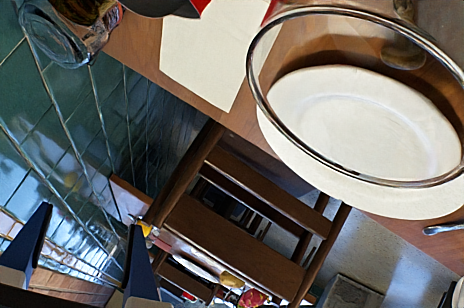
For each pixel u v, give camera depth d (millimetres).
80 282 1868
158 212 893
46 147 755
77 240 1384
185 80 509
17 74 528
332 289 3405
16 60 507
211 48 426
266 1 335
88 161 1048
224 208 1750
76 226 1275
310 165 506
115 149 1229
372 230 2439
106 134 1066
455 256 532
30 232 161
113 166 1317
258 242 927
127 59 561
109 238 1980
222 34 399
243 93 483
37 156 737
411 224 527
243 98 492
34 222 167
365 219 2365
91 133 955
